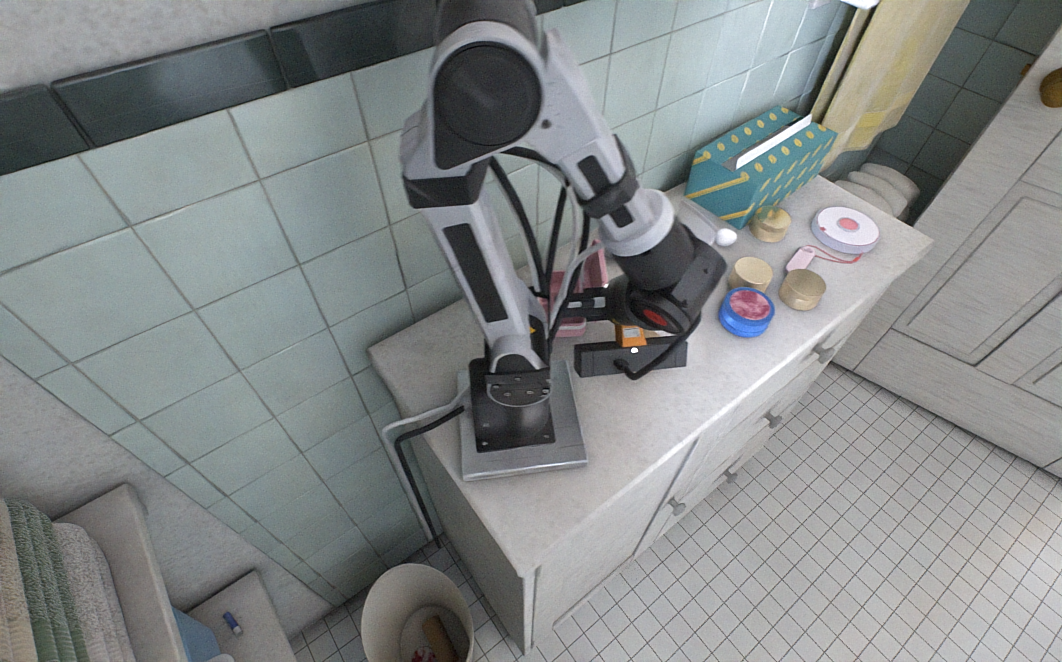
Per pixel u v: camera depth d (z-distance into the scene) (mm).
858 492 1455
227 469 716
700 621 1252
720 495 1443
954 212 1231
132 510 599
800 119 915
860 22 884
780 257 815
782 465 1500
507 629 1143
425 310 758
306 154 503
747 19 786
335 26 445
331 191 545
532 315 524
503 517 561
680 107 824
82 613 477
